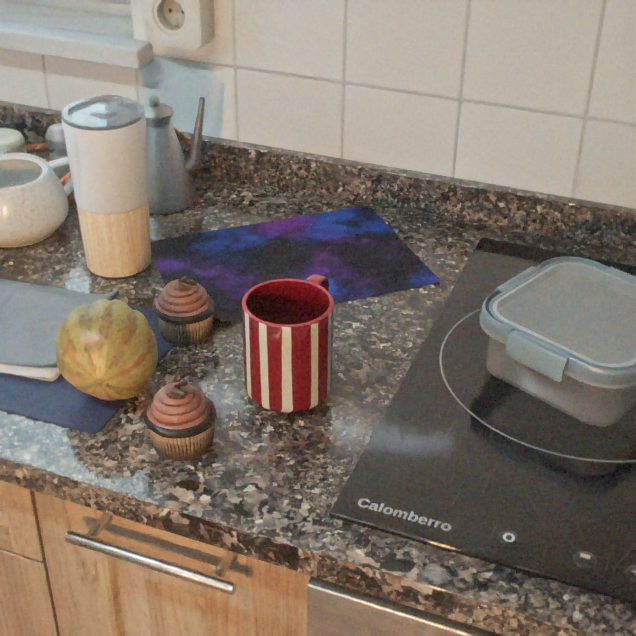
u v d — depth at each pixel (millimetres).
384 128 1295
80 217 1144
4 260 1206
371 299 1138
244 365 961
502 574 798
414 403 971
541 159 1237
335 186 1342
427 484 876
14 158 1257
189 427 888
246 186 1378
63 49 1369
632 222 1213
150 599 1005
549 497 863
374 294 1146
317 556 819
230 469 899
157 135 1272
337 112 1308
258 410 970
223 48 1323
